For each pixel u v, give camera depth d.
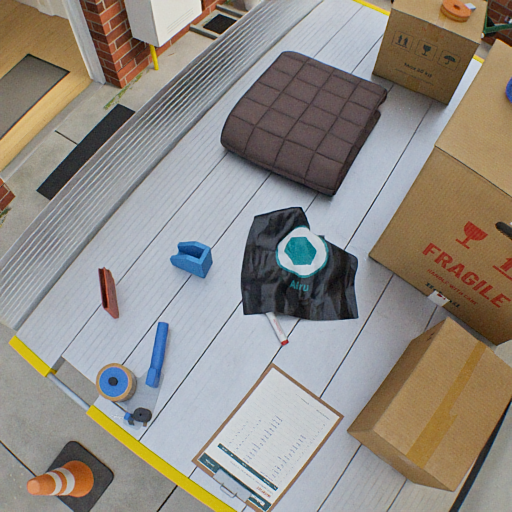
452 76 1.306
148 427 1.032
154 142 1.252
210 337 1.119
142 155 1.236
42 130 2.515
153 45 2.503
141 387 1.065
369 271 1.183
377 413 0.864
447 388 0.831
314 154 1.200
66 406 1.880
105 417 1.038
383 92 1.304
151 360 1.054
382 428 0.806
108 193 1.195
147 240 1.229
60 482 1.467
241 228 1.238
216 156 1.339
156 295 1.166
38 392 1.904
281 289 1.137
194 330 1.127
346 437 1.012
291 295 1.144
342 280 1.149
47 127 2.522
